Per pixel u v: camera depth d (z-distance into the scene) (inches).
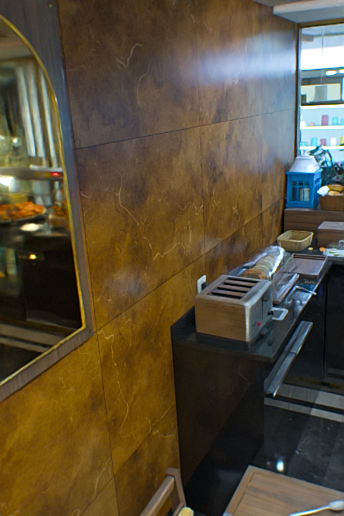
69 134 56.43
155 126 74.87
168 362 86.39
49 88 52.72
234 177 106.11
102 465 70.74
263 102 118.38
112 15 62.84
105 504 72.45
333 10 119.16
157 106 74.83
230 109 100.51
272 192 131.93
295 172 138.29
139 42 68.87
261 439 84.02
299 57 141.12
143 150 72.48
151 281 78.30
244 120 108.19
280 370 88.17
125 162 68.61
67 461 63.35
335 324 125.82
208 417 87.86
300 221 138.28
